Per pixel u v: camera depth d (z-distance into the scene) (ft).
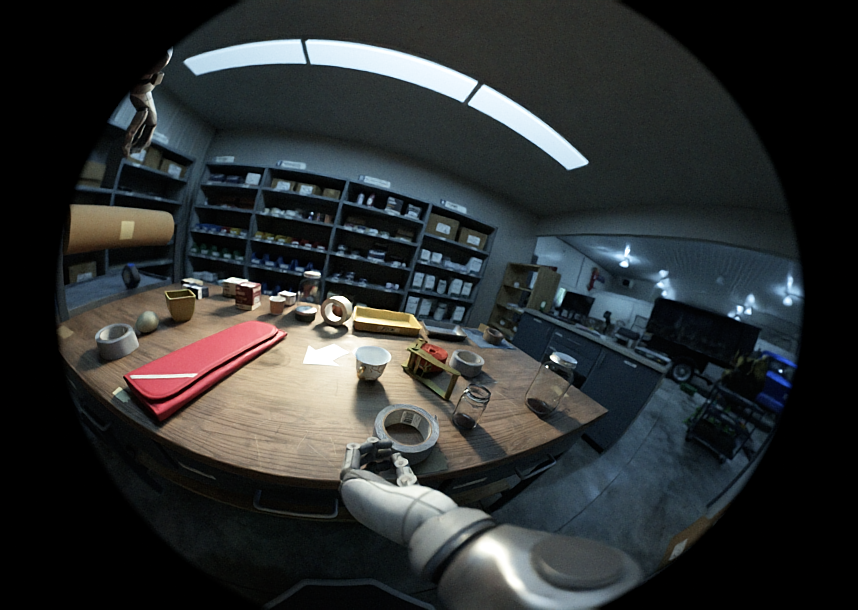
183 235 4.486
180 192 3.049
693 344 8.539
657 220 3.808
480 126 4.123
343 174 6.375
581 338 4.997
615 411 3.348
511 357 2.605
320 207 6.446
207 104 1.978
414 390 1.433
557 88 2.000
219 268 5.661
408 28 1.250
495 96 2.690
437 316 7.866
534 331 6.864
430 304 7.626
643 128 1.737
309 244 5.602
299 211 5.682
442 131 4.760
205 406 0.582
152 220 0.916
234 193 5.063
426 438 0.924
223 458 0.406
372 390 1.302
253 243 5.124
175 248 1.466
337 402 1.076
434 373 1.764
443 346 2.476
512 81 2.249
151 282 1.431
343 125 4.880
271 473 0.475
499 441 1.030
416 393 1.401
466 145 5.263
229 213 5.233
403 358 1.910
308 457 0.638
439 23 1.103
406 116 4.248
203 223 4.446
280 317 1.962
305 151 5.589
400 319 3.067
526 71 1.864
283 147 5.222
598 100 1.791
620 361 3.690
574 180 5.096
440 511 0.257
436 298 8.335
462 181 7.799
